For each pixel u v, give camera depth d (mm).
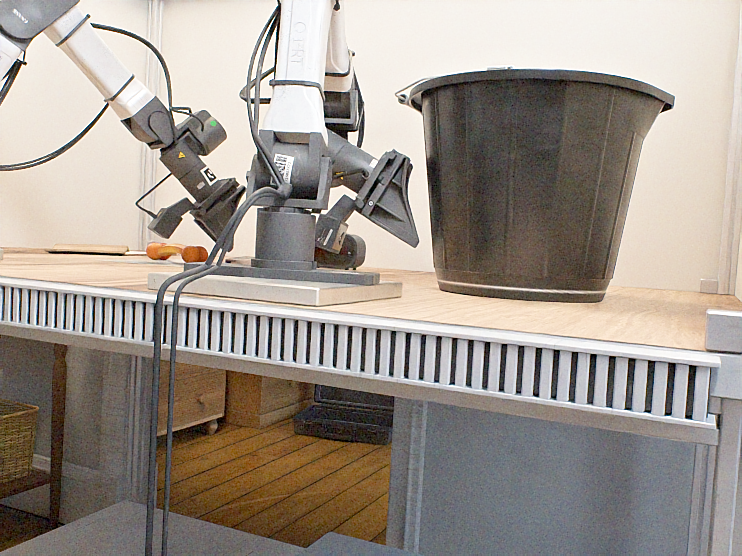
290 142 774
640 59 1408
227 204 1281
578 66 1457
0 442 2121
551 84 804
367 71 1657
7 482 2173
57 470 2240
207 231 1314
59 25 1093
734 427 483
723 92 1347
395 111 1629
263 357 593
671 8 1382
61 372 2221
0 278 764
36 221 1623
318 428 3462
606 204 852
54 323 697
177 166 1236
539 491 1626
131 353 706
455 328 549
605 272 882
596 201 842
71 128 1693
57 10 1079
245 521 2403
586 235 846
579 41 1456
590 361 486
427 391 575
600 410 480
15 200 1569
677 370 460
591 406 482
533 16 1494
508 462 1657
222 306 610
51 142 1644
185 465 2939
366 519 2481
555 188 824
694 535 1343
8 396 2424
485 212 851
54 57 1634
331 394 3839
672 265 1391
